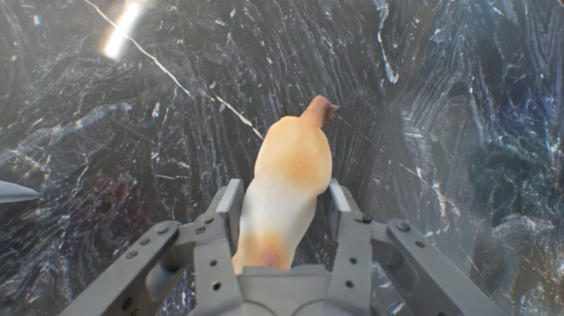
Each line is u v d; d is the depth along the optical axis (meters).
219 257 0.071
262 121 0.248
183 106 0.241
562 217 0.270
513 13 0.300
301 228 0.129
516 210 0.265
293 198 0.118
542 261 0.261
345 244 0.077
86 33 0.241
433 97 0.273
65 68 0.234
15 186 0.204
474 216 0.259
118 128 0.232
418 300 0.077
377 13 0.279
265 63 0.257
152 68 0.243
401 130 0.263
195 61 0.249
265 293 0.065
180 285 0.220
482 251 0.255
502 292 0.252
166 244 0.084
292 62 0.260
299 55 0.262
